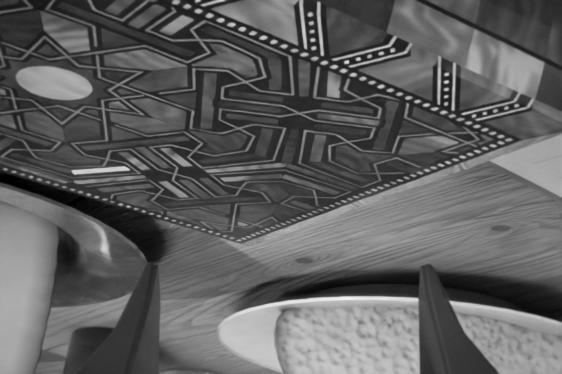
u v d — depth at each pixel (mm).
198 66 280
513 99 289
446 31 276
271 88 288
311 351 658
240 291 726
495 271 638
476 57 282
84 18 263
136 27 265
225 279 701
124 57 279
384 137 309
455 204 548
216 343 860
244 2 253
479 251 609
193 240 636
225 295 739
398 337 663
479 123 295
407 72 276
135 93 298
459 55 279
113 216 611
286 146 321
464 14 279
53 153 342
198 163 339
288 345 658
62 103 308
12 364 562
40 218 588
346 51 269
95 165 348
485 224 570
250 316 688
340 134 310
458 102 287
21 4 259
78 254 622
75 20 264
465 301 655
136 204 377
